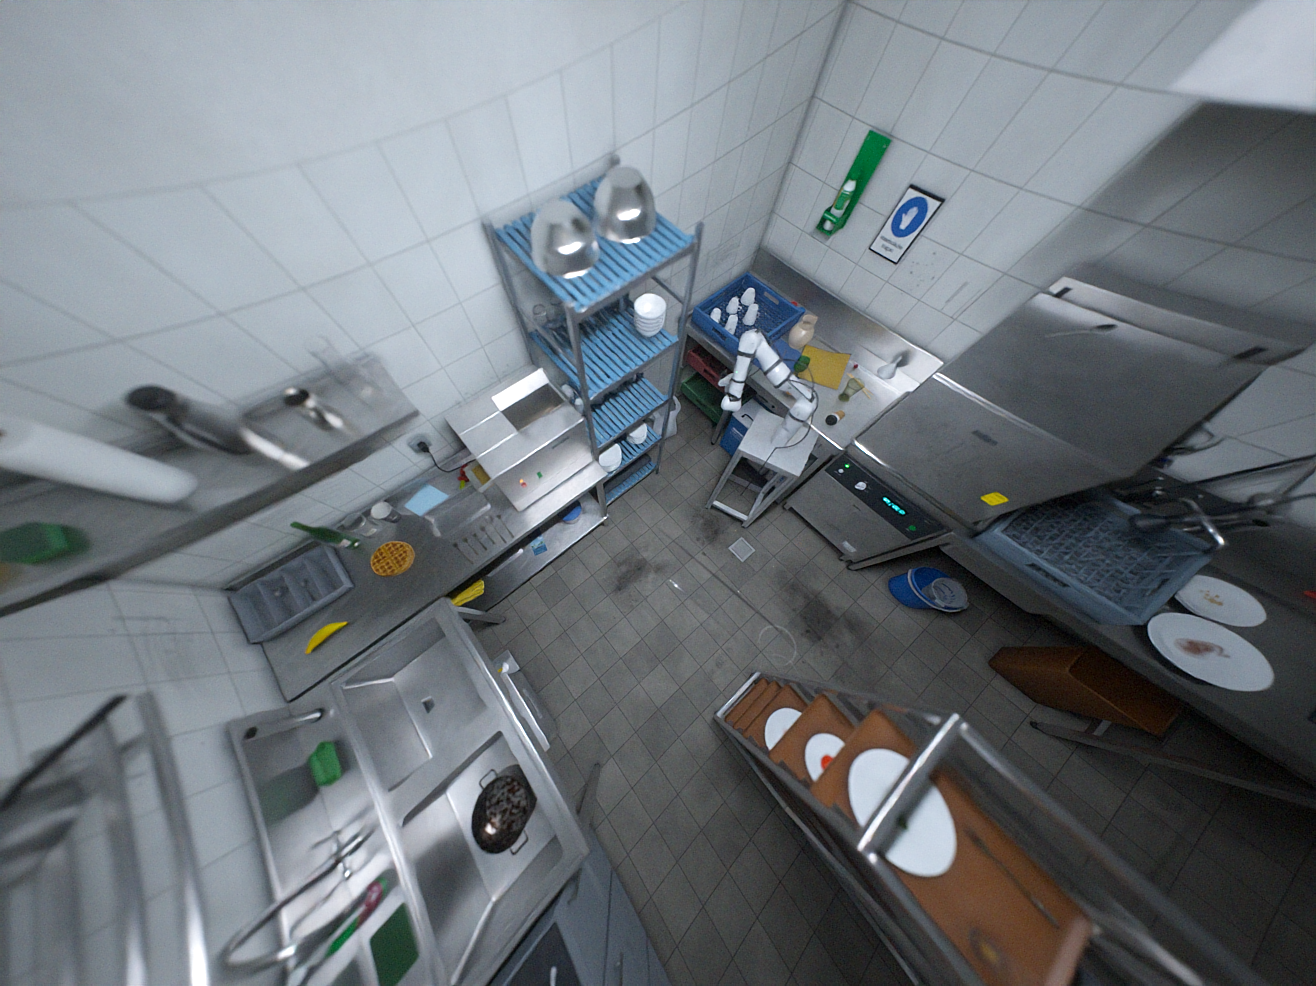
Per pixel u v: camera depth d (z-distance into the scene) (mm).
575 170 1292
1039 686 2183
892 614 2468
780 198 2116
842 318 2186
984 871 1062
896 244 1833
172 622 1403
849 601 2497
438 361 1449
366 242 1072
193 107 824
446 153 1054
